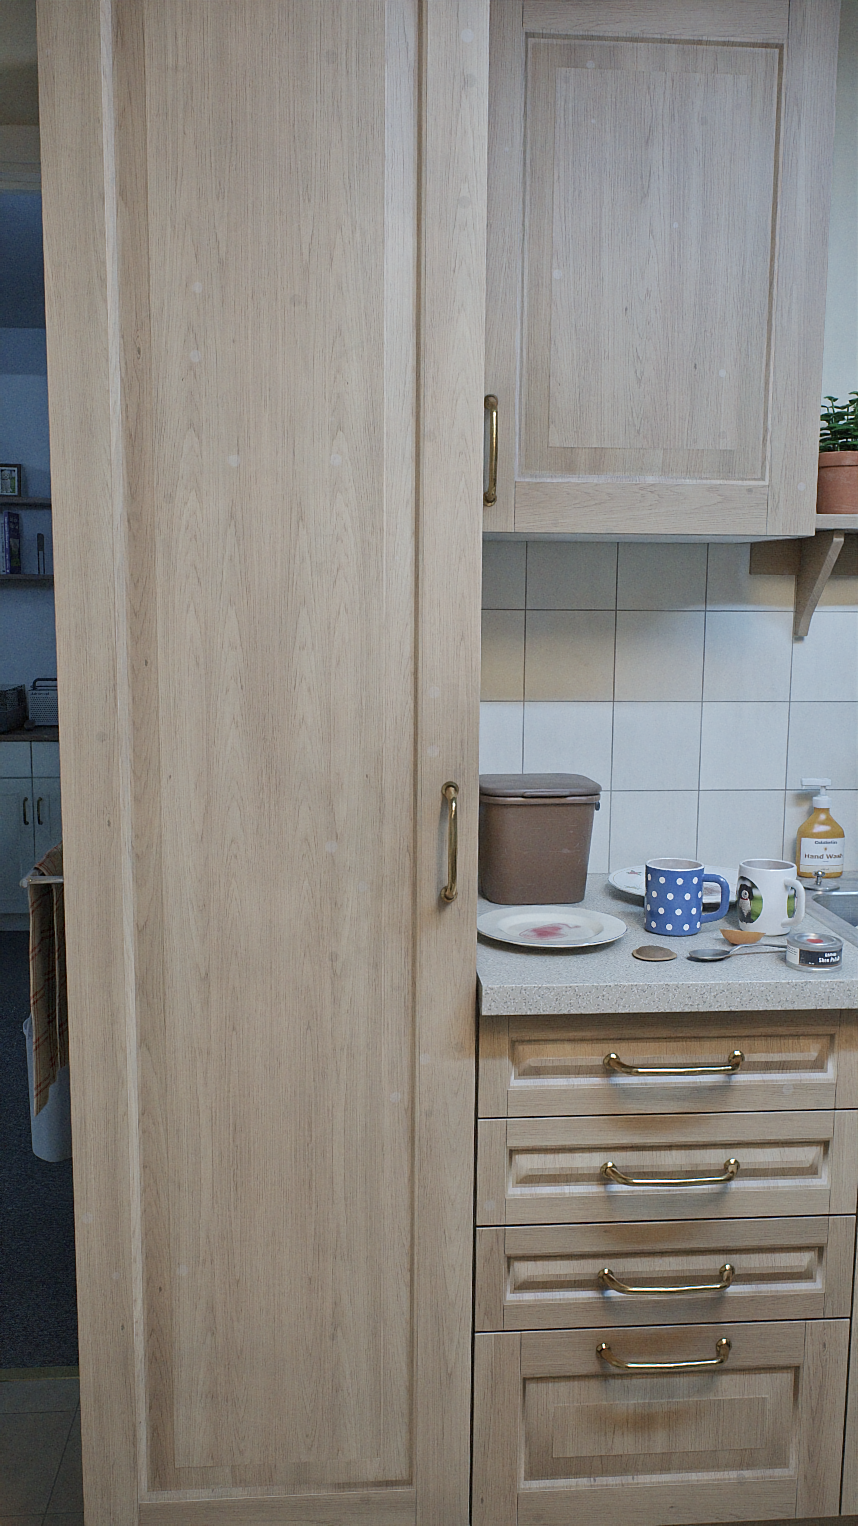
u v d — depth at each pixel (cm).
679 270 176.9
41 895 177.8
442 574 154.1
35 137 196.2
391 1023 161.8
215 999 159.2
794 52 174.0
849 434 206.8
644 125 173.9
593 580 214.1
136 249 146.6
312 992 160.1
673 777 219.9
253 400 149.6
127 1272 163.1
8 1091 360.7
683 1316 170.3
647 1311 169.8
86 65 143.1
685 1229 168.6
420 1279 166.5
